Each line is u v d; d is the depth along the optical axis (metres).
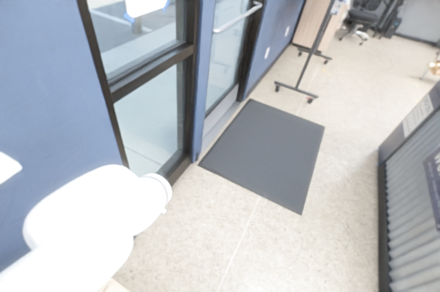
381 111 2.849
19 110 0.550
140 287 1.277
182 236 1.500
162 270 1.349
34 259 0.216
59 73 0.600
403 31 5.007
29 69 0.533
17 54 0.500
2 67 0.486
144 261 1.371
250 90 2.736
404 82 3.503
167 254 1.413
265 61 2.843
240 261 1.433
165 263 1.377
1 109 0.516
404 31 5.000
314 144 2.266
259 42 2.231
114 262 0.267
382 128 2.600
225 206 1.688
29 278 0.197
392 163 1.946
